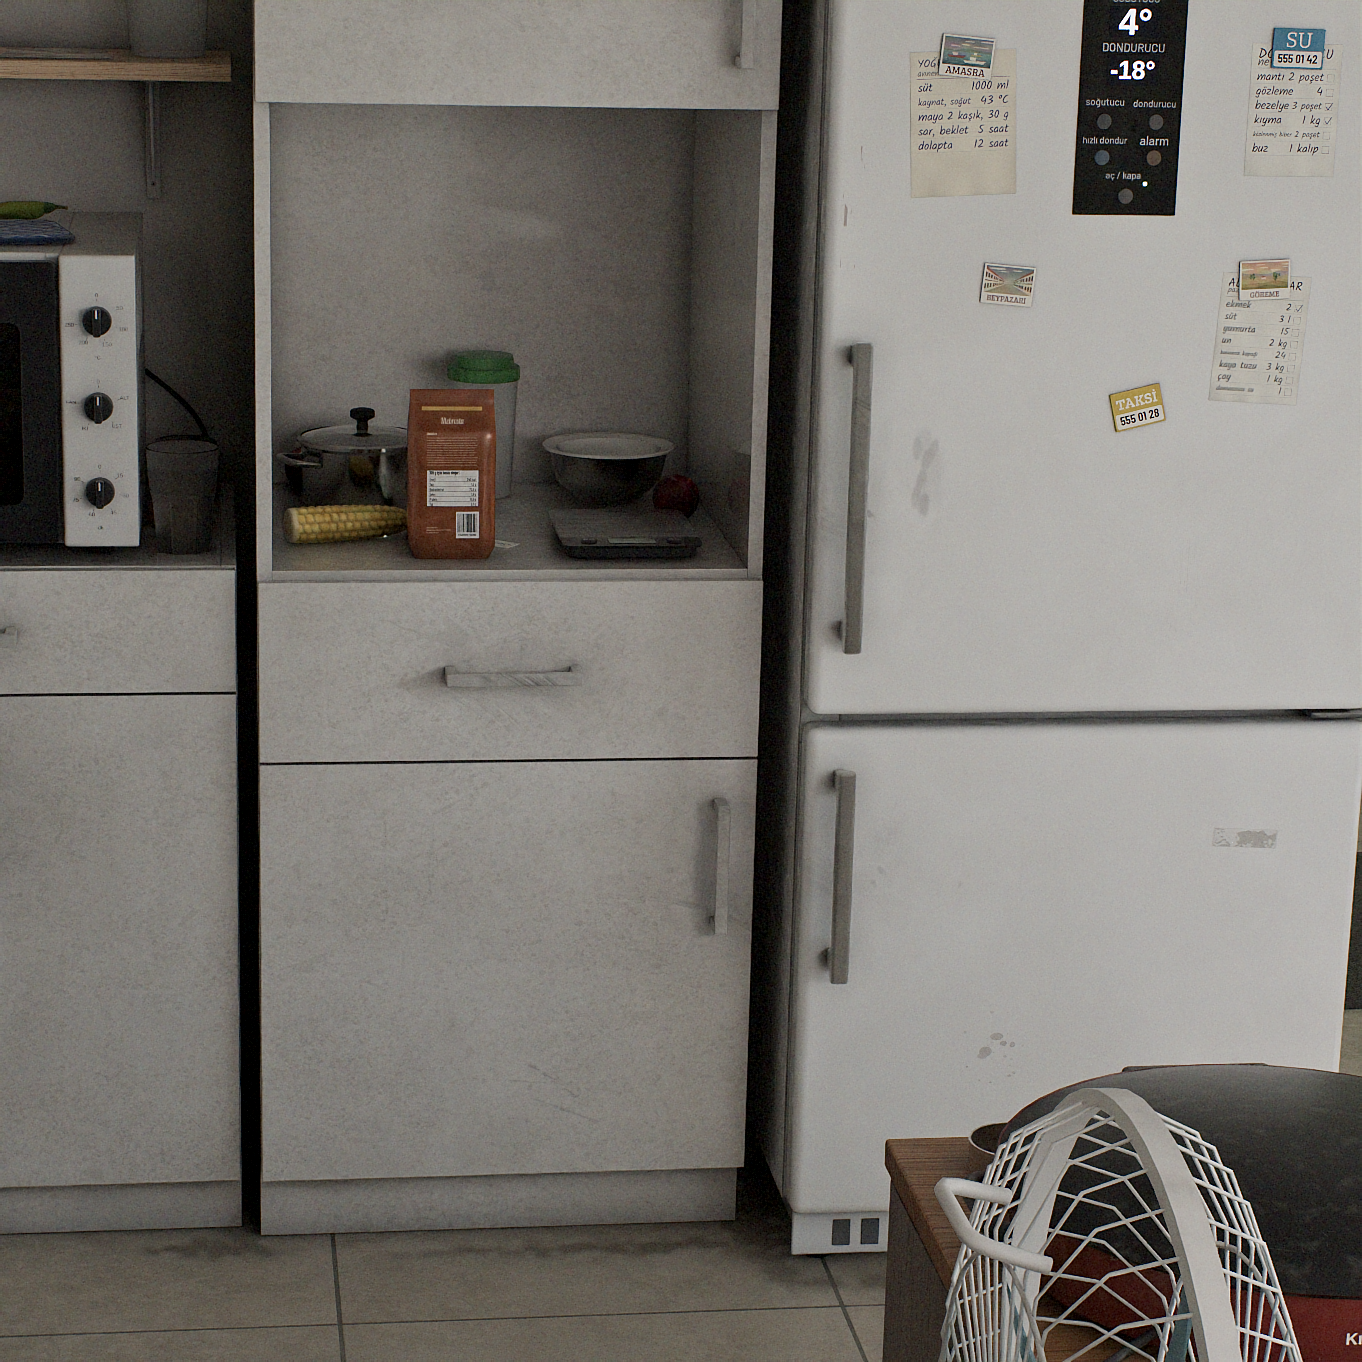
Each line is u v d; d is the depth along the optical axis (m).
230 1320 3.847
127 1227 4.081
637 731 3.909
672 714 3.910
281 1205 4.070
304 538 3.953
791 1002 3.965
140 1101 3.973
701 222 4.245
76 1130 3.971
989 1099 3.957
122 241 3.881
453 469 3.877
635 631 3.878
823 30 3.674
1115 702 3.850
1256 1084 2.207
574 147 4.279
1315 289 3.756
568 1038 3.996
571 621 3.864
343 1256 4.026
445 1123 4.002
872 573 3.769
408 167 4.256
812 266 3.753
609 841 3.939
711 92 3.729
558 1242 4.083
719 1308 3.912
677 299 4.348
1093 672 3.837
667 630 3.883
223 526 4.054
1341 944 3.969
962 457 3.749
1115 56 3.653
